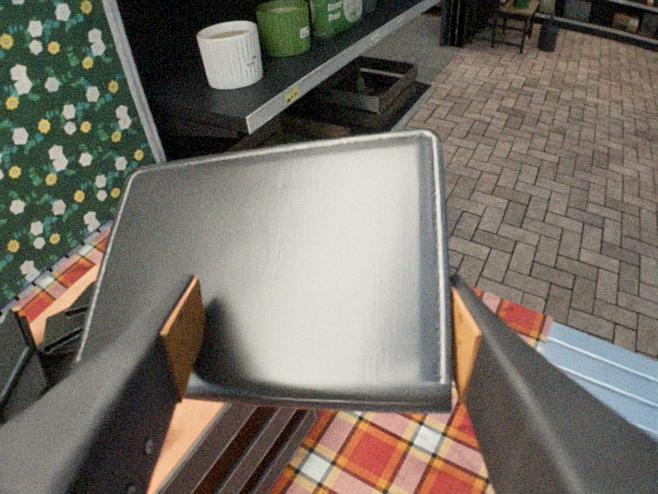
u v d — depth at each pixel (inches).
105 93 31.75
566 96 125.89
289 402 3.96
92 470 2.14
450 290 4.14
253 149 5.40
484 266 76.67
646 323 64.90
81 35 28.01
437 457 20.88
